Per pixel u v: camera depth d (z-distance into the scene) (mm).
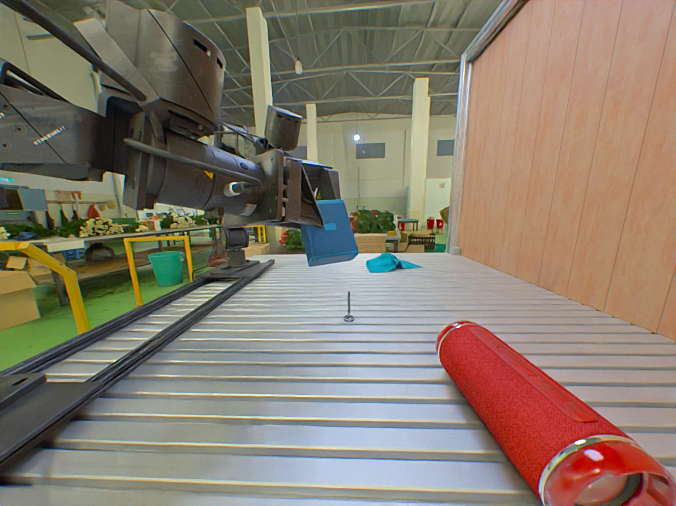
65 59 8971
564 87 575
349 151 19065
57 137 153
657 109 404
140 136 168
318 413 261
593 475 137
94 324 2332
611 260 477
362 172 19319
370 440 229
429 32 9845
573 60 551
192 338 422
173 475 202
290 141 447
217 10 8443
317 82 13806
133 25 160
